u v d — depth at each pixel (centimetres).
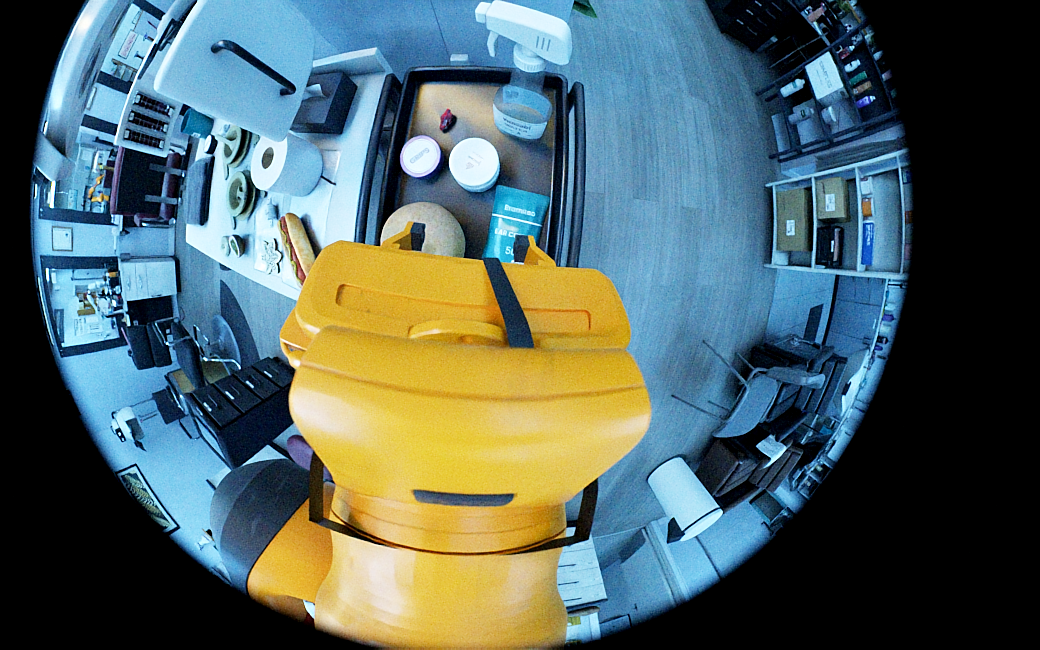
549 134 38.2
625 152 113.3
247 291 135.1
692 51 110.5
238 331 134.0
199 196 45.7
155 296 111.8
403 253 15.3
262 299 132.5
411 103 40.9
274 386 95.7
